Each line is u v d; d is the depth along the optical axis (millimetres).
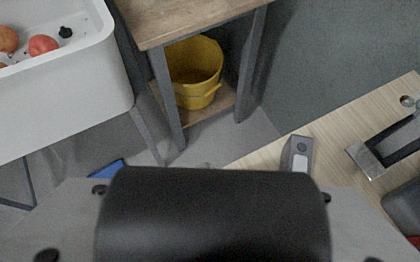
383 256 81
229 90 1357
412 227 436
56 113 649
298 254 73
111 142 1404
